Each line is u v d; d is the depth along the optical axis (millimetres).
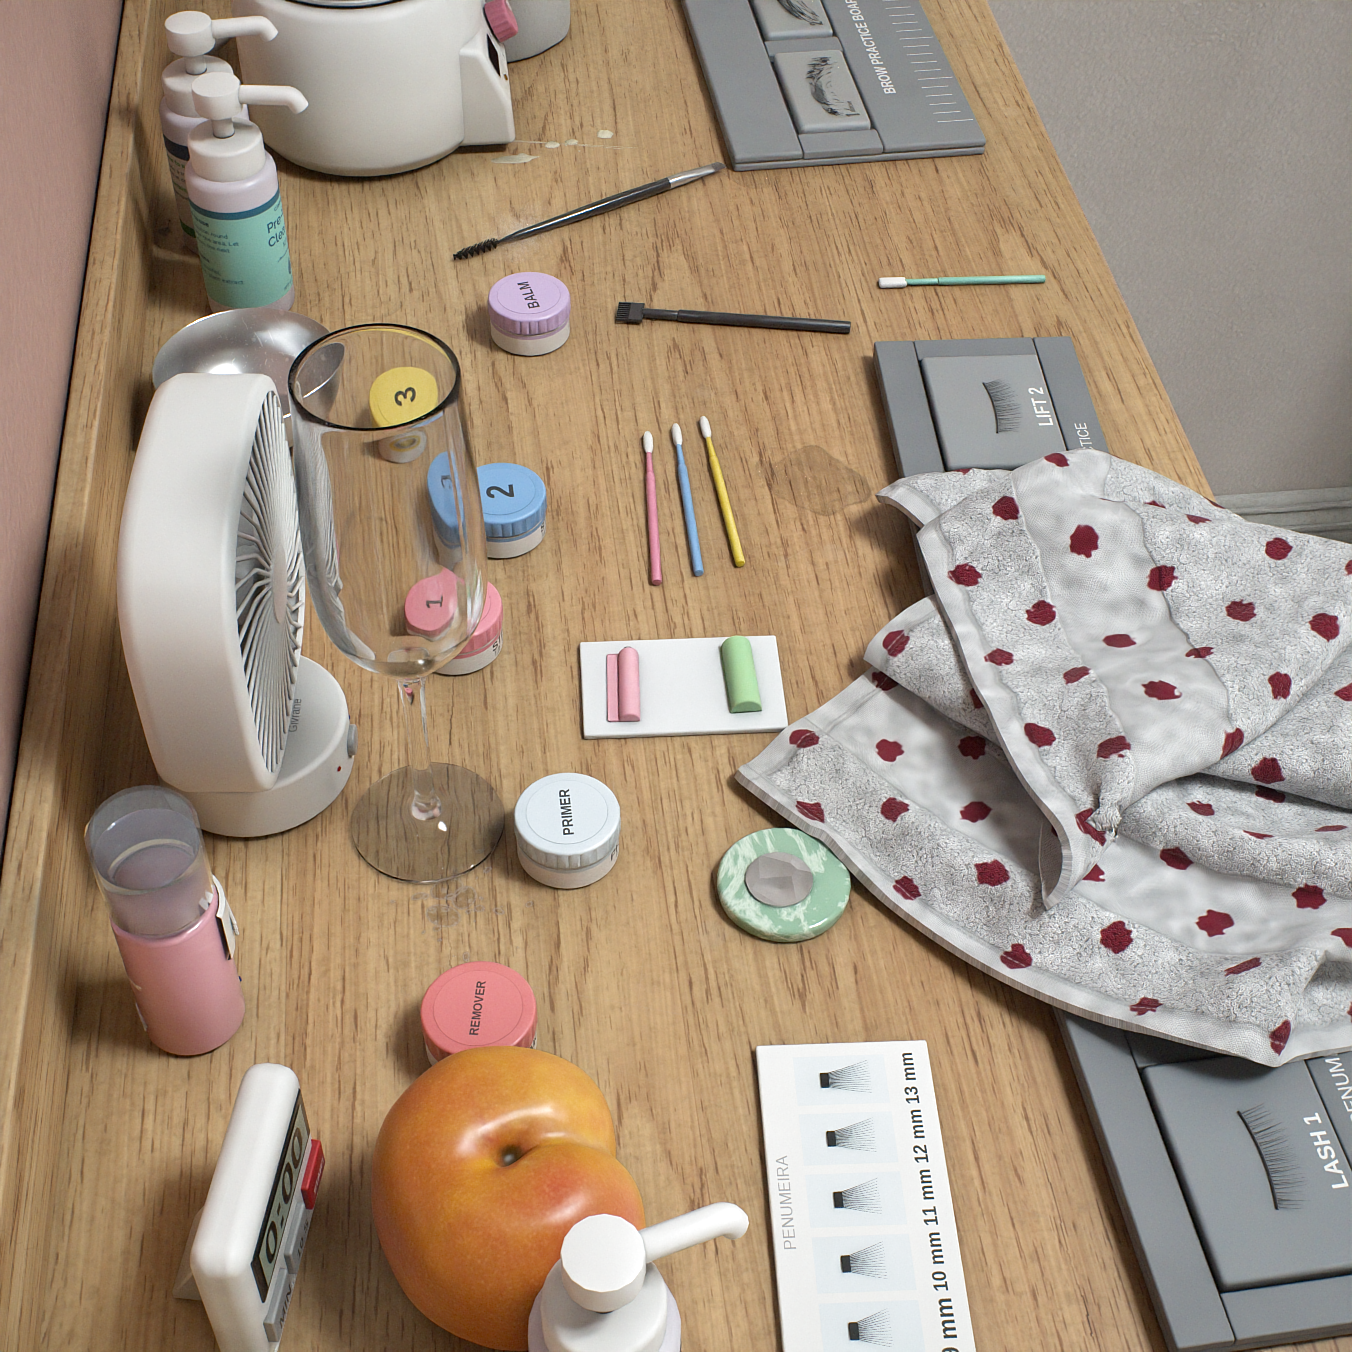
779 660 810
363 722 783
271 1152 577
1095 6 1541
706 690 794
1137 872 713
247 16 997
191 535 621
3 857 668
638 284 986
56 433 806
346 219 1020
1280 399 1869
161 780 739
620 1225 506
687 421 914
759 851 733
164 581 618
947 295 985
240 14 1003
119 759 767
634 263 998
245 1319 574
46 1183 628
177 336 895
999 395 908
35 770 684
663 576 843
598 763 770
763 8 1152
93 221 924
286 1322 612
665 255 1004
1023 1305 620
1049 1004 698
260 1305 576
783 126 1071
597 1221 507
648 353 948
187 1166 648
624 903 724
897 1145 653
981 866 714
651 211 1030
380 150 1024
